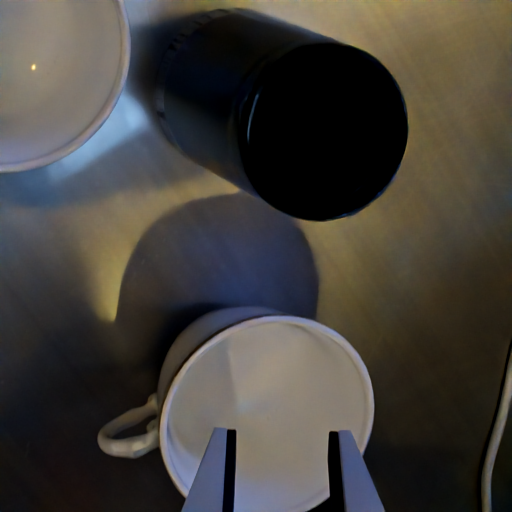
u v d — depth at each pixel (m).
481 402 0.597
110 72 0.447
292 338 0.537
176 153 0.524
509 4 0.556
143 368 0.540
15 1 0.481
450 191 0.567
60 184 0.511
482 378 0.594
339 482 0.246
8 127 0.467
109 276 0.526
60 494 0.541
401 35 0.543
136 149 0.518
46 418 0.532
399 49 0.544
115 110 0.512
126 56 0.438
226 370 0.543
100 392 0.537
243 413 0.548
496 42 0.558
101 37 0.454
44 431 0.533
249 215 0.540
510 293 0.589
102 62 0.453
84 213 0.517
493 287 0.585
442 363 0.585
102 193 0.518
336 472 0.249
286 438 0.537
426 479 0.597
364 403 0.502
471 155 0.566
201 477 0.243
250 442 0.542
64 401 0.532
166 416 0.472
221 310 0.513
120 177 0.519
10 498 0.534
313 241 0.552
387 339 0.574
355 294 0.563
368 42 0.539
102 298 0.528
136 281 0.531
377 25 0.539
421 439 0.591
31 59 0.487
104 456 0.544
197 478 0.243
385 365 0.576
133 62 0.510
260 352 0.545
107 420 0.540
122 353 0.536
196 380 0.539
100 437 0.489
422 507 0.600
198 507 0.232
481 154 0.568
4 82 0.486
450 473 0.601
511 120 0.569
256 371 0.547
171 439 0.501
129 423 0.507
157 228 0.528
